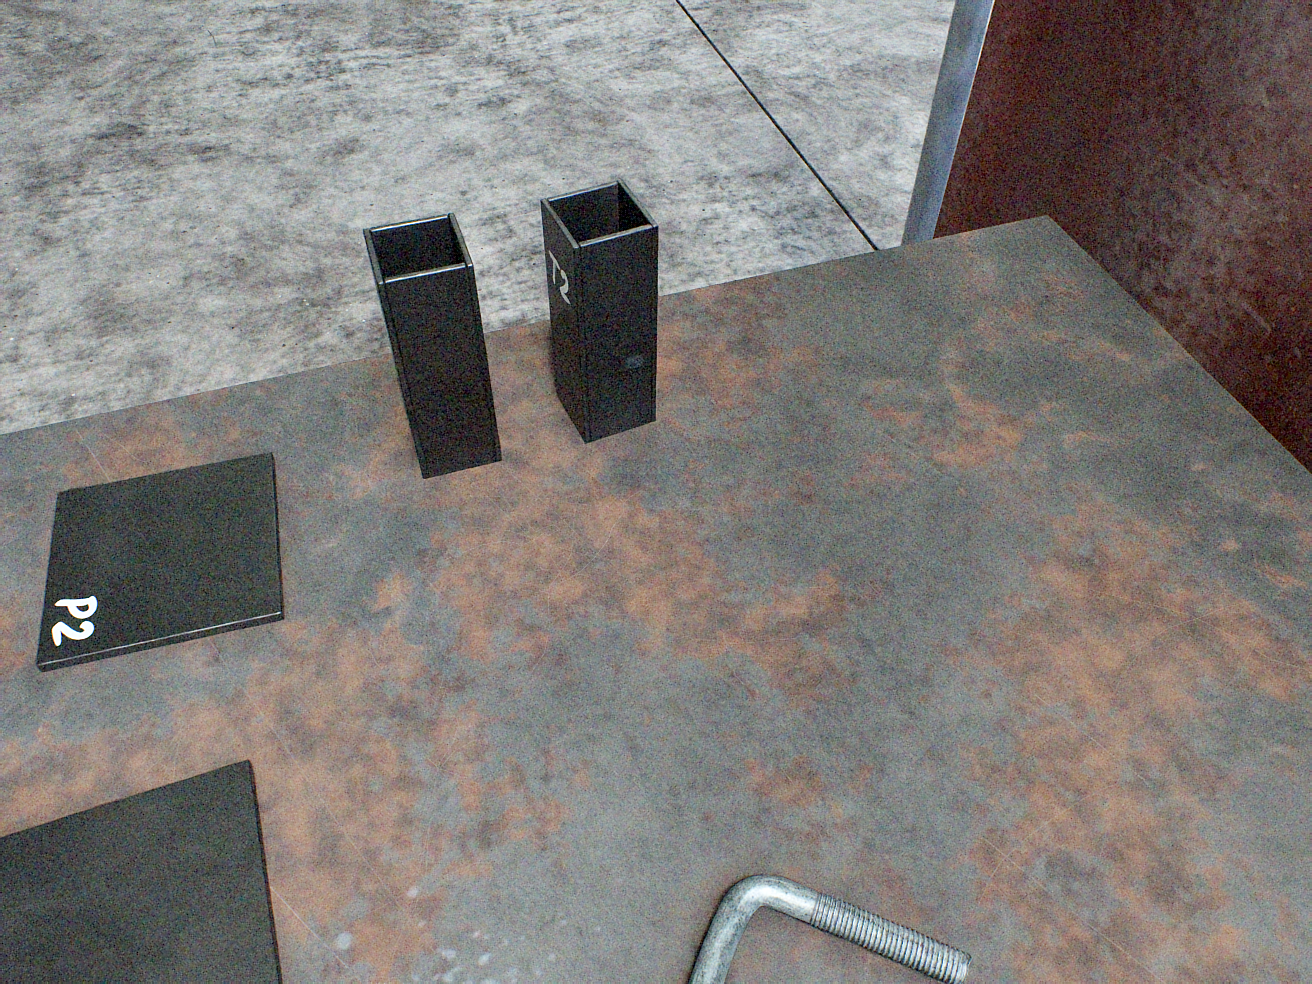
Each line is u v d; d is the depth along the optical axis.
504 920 0.374
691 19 2.751
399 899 0.379
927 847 0.393
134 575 0.467
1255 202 0.607
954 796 0.407
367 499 0.505
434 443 0.498
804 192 2.205
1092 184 0.739
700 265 2.036
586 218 0.479
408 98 2.453
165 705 0.431
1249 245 0.621
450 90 2.479
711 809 0.402
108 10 2.744
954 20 0.823
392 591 0.469
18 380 1.809
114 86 2.481
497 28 2.691
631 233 0.448
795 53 2.612
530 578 0.474
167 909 0.370
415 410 0.479
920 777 0.412
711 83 2.509
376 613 0.461
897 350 0.579
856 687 0.438
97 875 0.378
